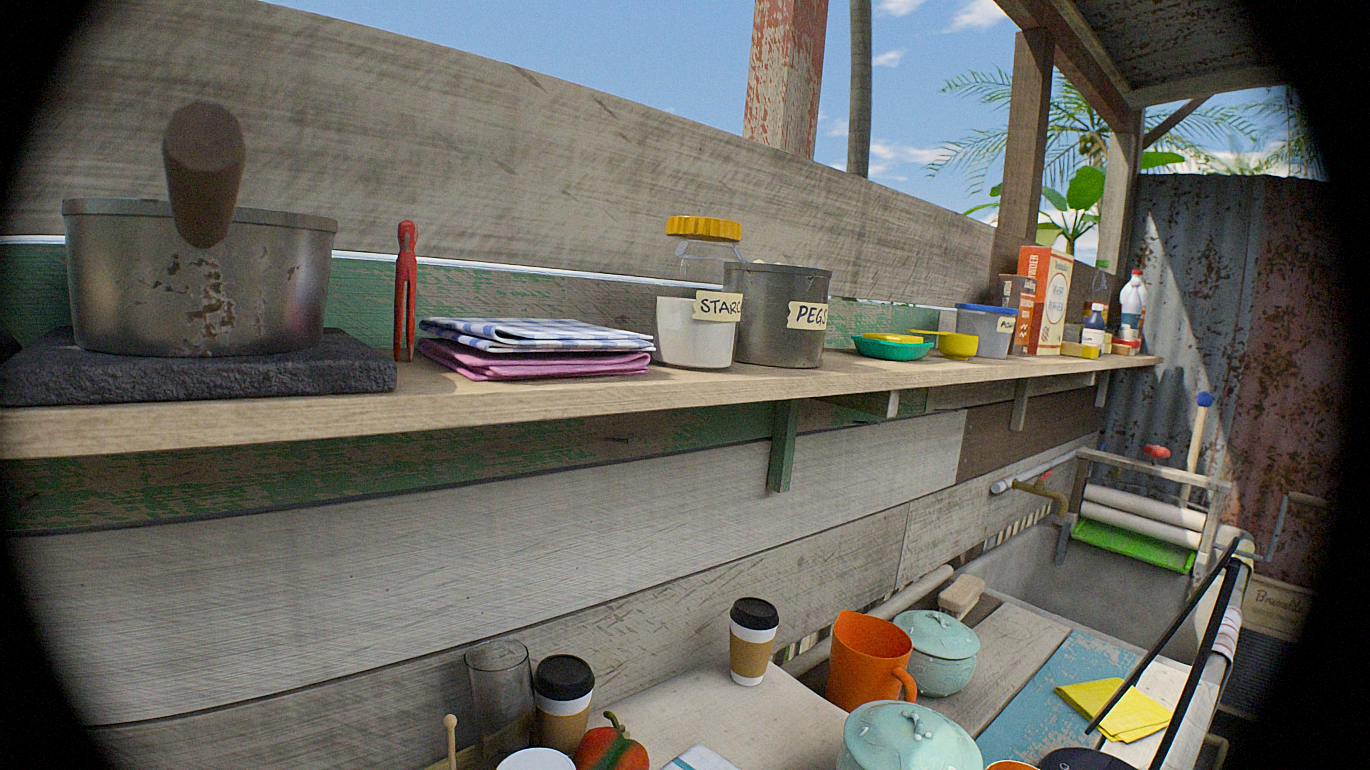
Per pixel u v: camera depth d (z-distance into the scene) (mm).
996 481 1498
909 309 1059
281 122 426
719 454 802
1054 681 945
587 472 667
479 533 594
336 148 455
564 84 571
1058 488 1916
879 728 564
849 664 815
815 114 843
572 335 445
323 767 522
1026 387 1454
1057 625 1133
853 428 1005
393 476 530
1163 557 1429
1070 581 1626
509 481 606
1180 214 1954
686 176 686
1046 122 1415
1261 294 1755
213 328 289
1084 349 1318
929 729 561
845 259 911
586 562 687
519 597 636
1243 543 1581
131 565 403
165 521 422
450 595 584
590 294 631
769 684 788
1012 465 1560
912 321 1073
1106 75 1752
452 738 528
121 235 260
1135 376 2092
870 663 797
